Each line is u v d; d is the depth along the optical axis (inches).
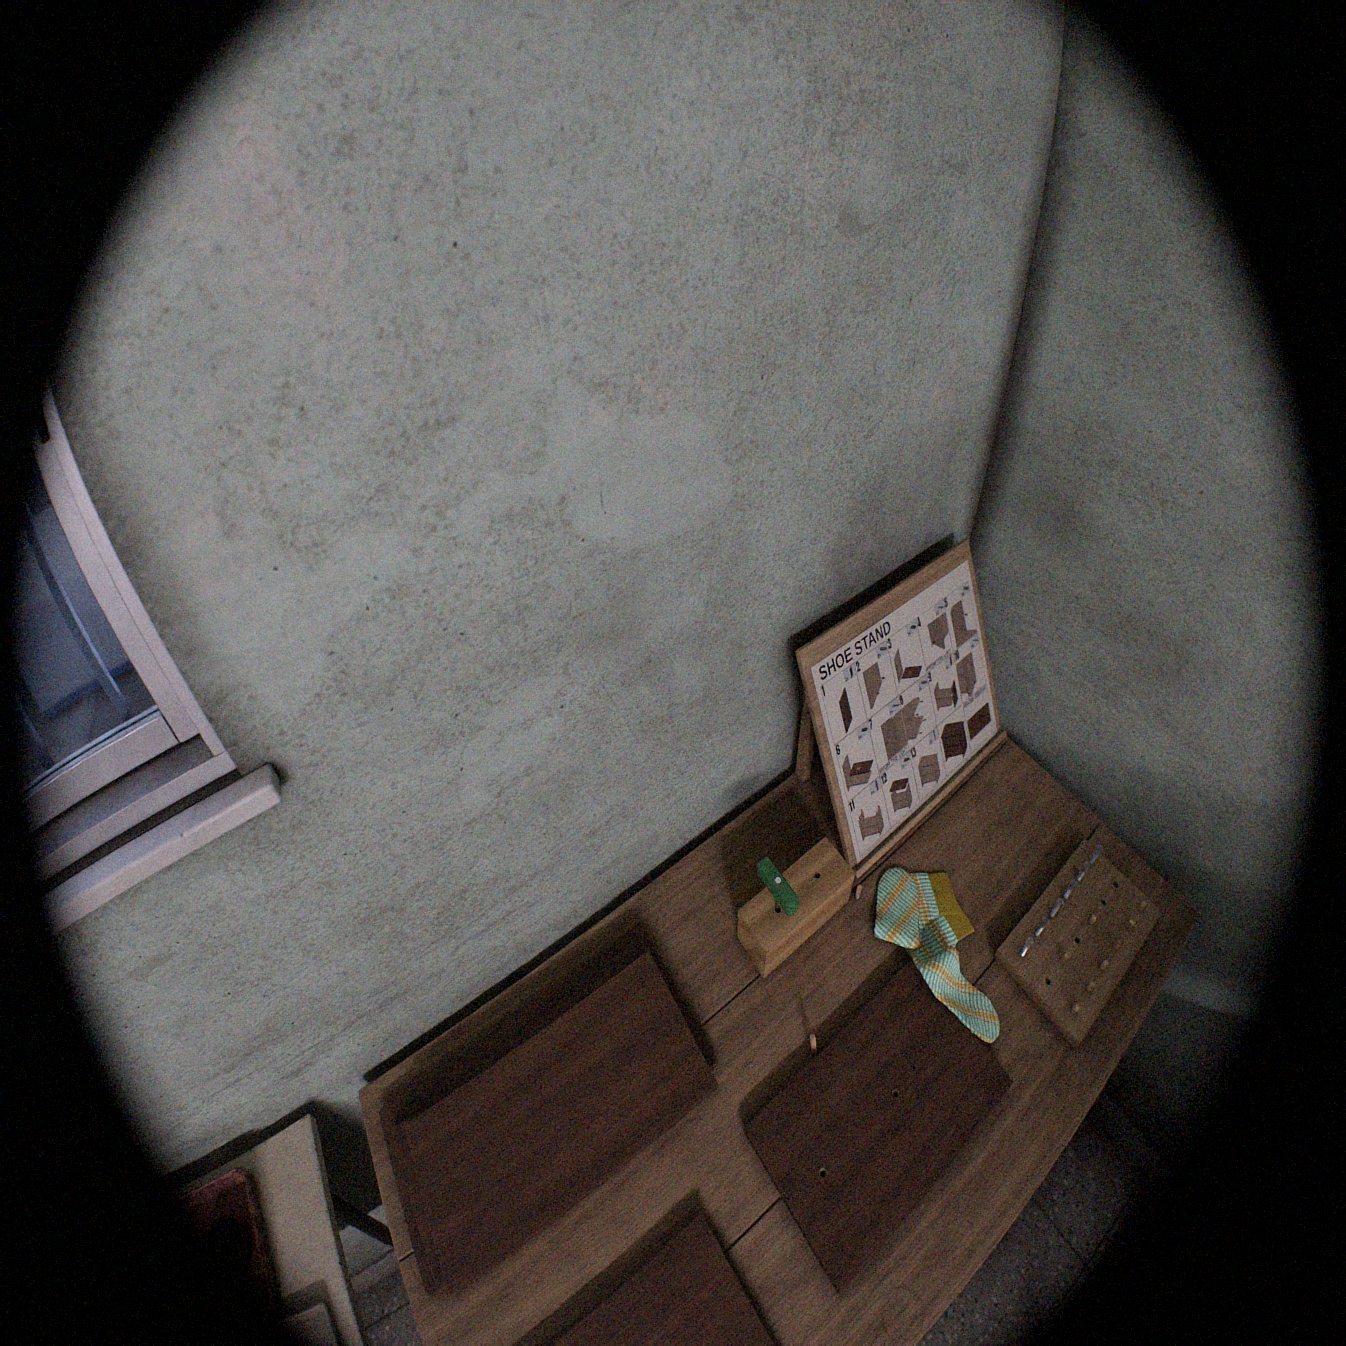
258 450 17.14
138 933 21.04
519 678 27.09
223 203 13.83
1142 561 35.58
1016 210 32.64
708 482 28.45
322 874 25.38
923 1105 29.84
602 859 37.29
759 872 34.80
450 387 19.81
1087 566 39.16
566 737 30.58
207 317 14.82
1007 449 41.80
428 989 33.22
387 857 27.15
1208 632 32.95
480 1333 24.74
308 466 18.23
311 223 15.37
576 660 28.62
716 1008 34.70
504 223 18.42
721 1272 25.83
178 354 14.74
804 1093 30.82
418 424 19.73
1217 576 31.53
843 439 32.83
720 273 23.75
